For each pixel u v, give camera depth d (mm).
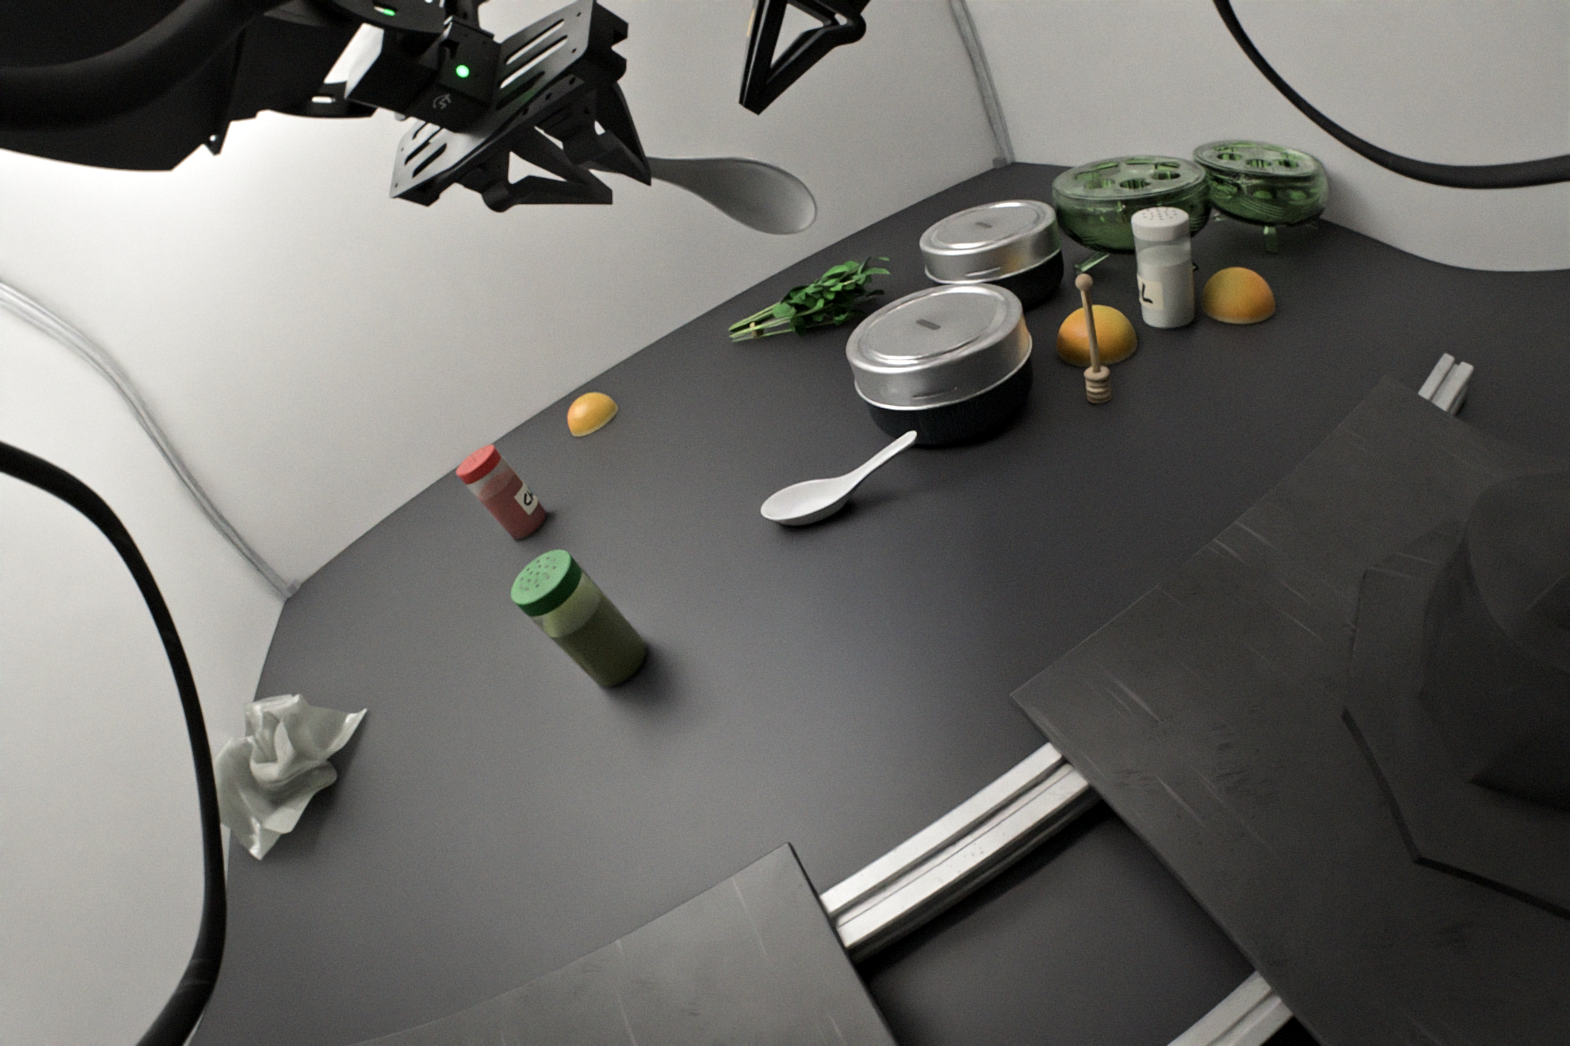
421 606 682
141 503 601
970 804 279
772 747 379
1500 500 163
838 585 455
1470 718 157
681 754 400
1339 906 170
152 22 104
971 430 495
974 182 1021
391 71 177
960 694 356
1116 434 453
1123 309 569
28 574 402
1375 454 301
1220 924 195
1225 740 244
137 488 598
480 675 544
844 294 731
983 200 933
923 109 946
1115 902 248
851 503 514
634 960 274
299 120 570
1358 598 254
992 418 492
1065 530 410
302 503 875
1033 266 590
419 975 339
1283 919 182
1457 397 303
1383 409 318
